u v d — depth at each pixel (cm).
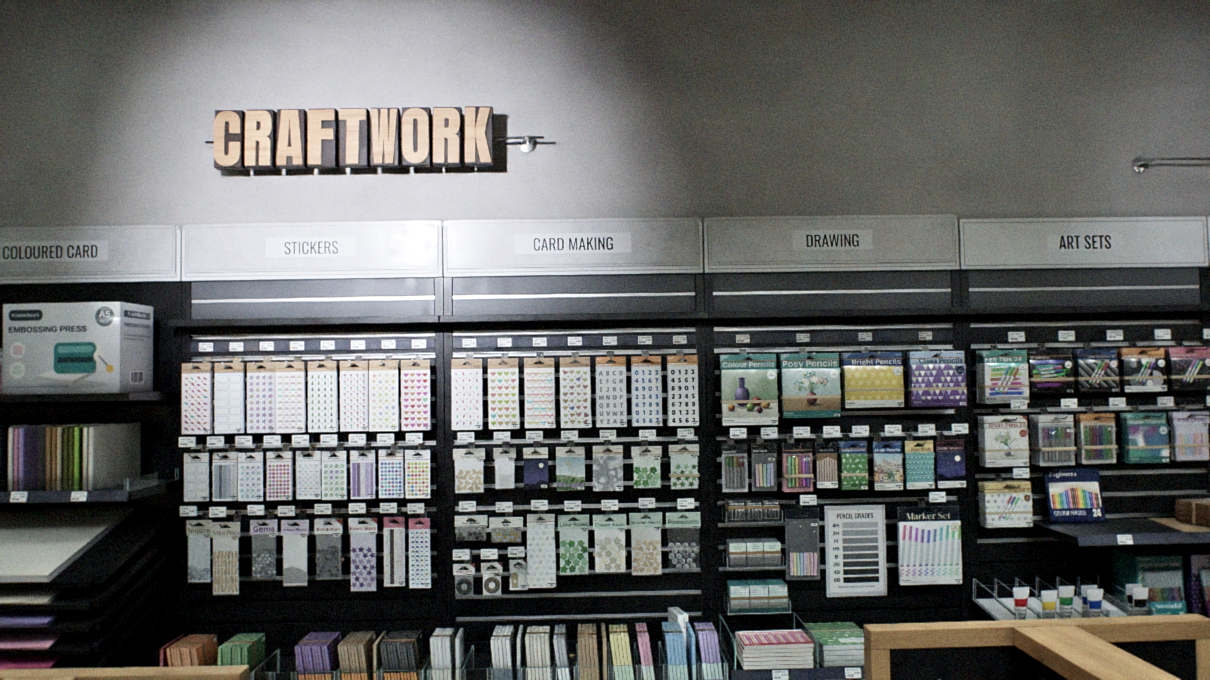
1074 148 320.5
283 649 300.1
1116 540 275.9
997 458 300.9
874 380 299.3
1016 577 306.3
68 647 250.5
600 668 283.0
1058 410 310.5
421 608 301.7
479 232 306.2
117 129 313.6
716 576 303.7
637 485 294.3
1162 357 305.2
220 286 305.0
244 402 298.5
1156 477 308.8
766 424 295.5
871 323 309.1
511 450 299.5
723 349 309.0
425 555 294.8
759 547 295.6
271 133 301.9
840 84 319.7
